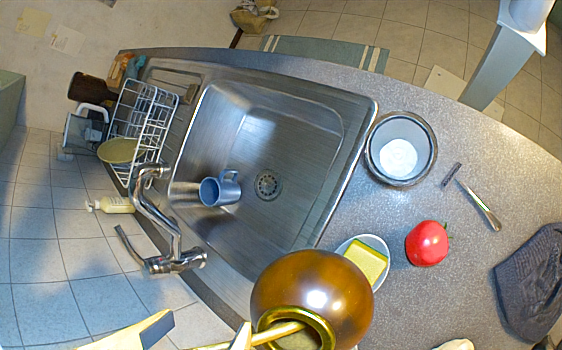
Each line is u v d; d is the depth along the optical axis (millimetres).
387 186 298
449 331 198
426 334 219
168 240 543
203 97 535
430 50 978
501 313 151
